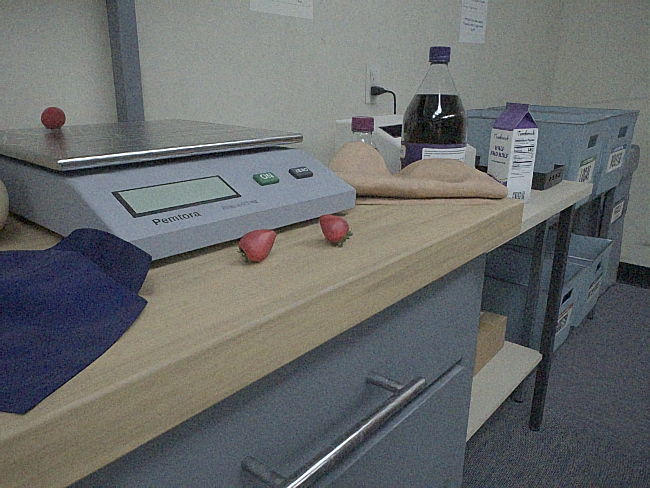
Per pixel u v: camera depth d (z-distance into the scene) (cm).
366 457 49.2
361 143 70.0
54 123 57.3
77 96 98.2
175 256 42.8
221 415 33.5
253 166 51.7
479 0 206.6
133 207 40.6
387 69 170.0
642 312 252.7
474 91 219.1
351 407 45.3
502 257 216.6
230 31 121.2
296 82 140.4
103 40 99.8
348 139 128.7
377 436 51.0
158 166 47.4
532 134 117.6
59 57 94.5
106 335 29.7
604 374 200.4
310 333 36.2
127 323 30.7
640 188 273.1
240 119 128.6
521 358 158.5
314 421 41.5
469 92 215.9
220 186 46.8
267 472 34.7
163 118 112.7
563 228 148.9
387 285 42.8
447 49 87.5
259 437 36.8
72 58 96.2
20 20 88.7
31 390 24.7
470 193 61.7
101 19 98.7
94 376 26.1
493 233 57.7
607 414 177.0
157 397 27.4
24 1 88.6
